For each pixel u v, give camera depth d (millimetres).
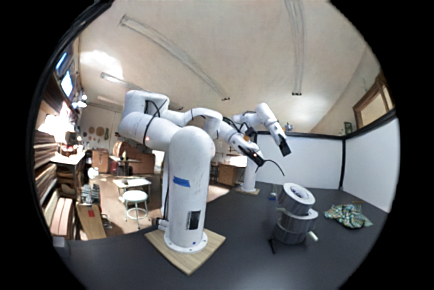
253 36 762
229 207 538
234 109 2980
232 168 4077
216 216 434
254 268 154
